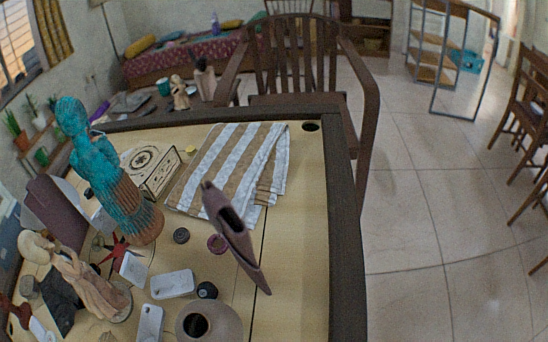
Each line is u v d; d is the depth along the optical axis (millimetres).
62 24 1439
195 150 531
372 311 796
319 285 309
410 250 955
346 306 265
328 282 310
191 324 269
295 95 1138
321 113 565
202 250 364
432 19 2240
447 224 1004
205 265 345
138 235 357
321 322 270
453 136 1462
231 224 248
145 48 2462
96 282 223
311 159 485
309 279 317
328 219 371
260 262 344
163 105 1258
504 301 612
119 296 262
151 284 311
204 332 264
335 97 1098
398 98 1855
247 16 2608
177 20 2638
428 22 2288
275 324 275
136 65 2301
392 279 877
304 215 395
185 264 347
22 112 1240
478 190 1104
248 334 266
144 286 318
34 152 1448
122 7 2403
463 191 1122
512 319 520
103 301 230
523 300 554
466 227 963
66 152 1884
